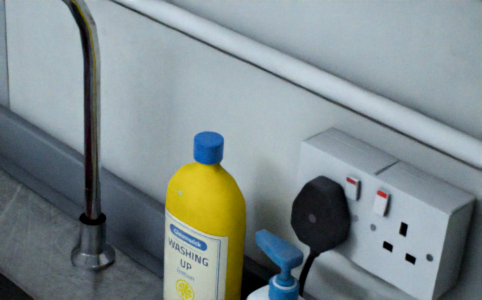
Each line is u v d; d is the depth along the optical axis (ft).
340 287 2.967
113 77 3.419
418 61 2.496
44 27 3.616
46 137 3.776
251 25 2.869
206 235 2.842
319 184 2.613
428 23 2.436
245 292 3.193
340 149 2.657
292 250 2.718
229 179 2.831
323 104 2.772
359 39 2.606
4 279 3.350
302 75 2.692
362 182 2.576
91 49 3.019
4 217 3.623
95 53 3.034
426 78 2.495
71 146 3.748
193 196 2.824
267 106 2.932
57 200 3.760
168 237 2.970
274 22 2.801
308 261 2.758
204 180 2.807
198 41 3.052
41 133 3.800
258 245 2.787
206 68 3.066
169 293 3.066
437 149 2.544
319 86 2.658
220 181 2.810
